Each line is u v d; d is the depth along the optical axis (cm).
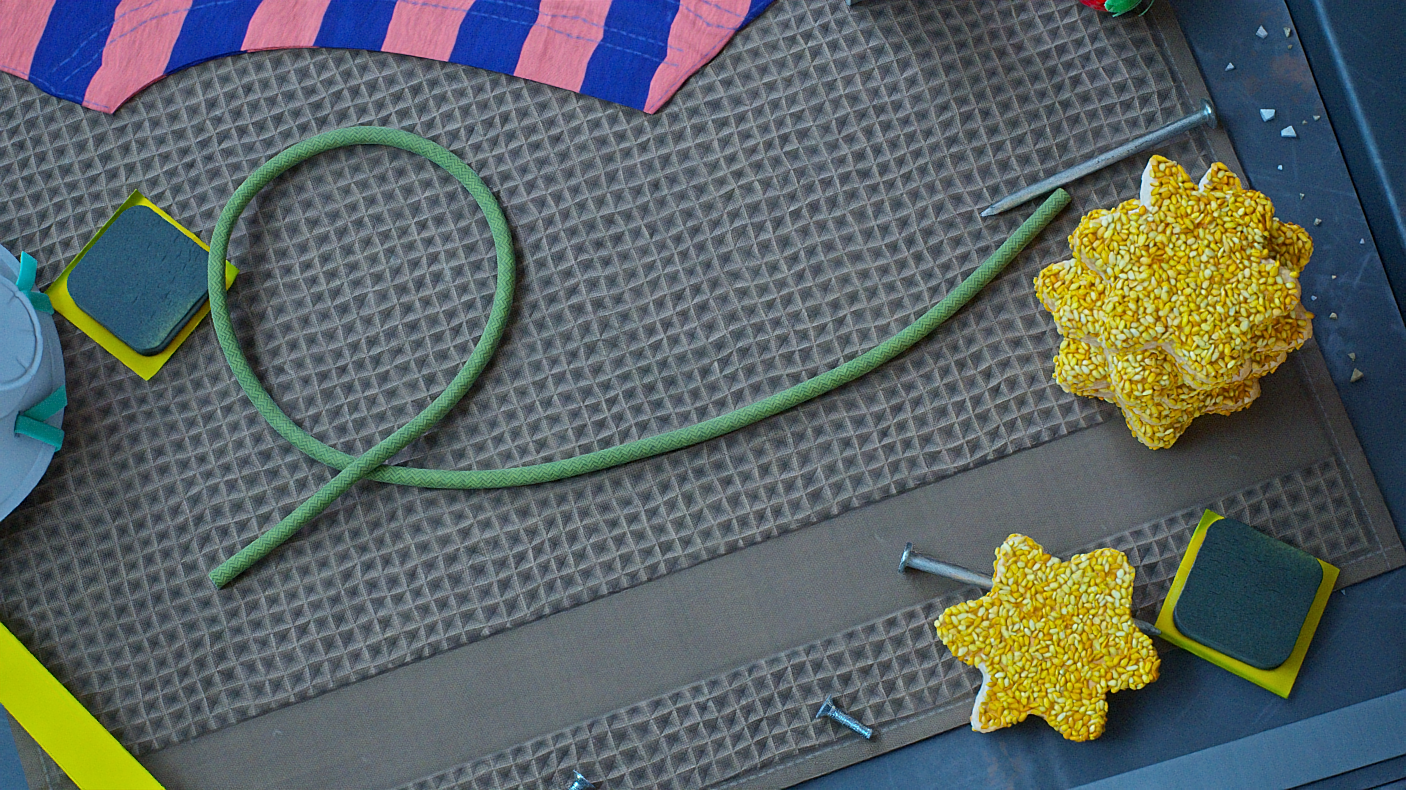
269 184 102.1
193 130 102.6
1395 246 100.2
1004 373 100.4
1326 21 101.7
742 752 97.1
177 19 103.5
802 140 102.5
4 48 103.2
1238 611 97.4
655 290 101.1
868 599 98.4
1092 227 92.3
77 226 101.7
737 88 103.0
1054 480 99.4
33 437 98.4
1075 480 99.4
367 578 98.6
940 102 102.9
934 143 102.5
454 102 102.9
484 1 103.6
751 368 100.4
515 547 98.8
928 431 99.9
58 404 99.3
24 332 96.7
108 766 95.6
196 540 98.9
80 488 99.3
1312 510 99.2
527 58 103.1
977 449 99.7
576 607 98.3
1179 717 97.6
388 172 102.2
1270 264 92.1
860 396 100.2
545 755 97.0
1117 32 103.6
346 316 100.9
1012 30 103.6
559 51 103.1
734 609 98.3
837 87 103.0
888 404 100.1
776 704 97.5
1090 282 95.0
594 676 97.7
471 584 98.5
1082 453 99.7
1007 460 99.6
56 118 102.8
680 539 98.9
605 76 102.9
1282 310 92.1
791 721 97.3
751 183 102.1
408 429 99.0
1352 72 101.1
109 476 99.4
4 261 99.9
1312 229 102.0
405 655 97.9
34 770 96.9
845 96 103.0
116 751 95.7
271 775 96.8
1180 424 98.7
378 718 97.3
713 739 97.2
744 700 97.5
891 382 100.3
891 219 101.8
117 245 100.6
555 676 97.7
